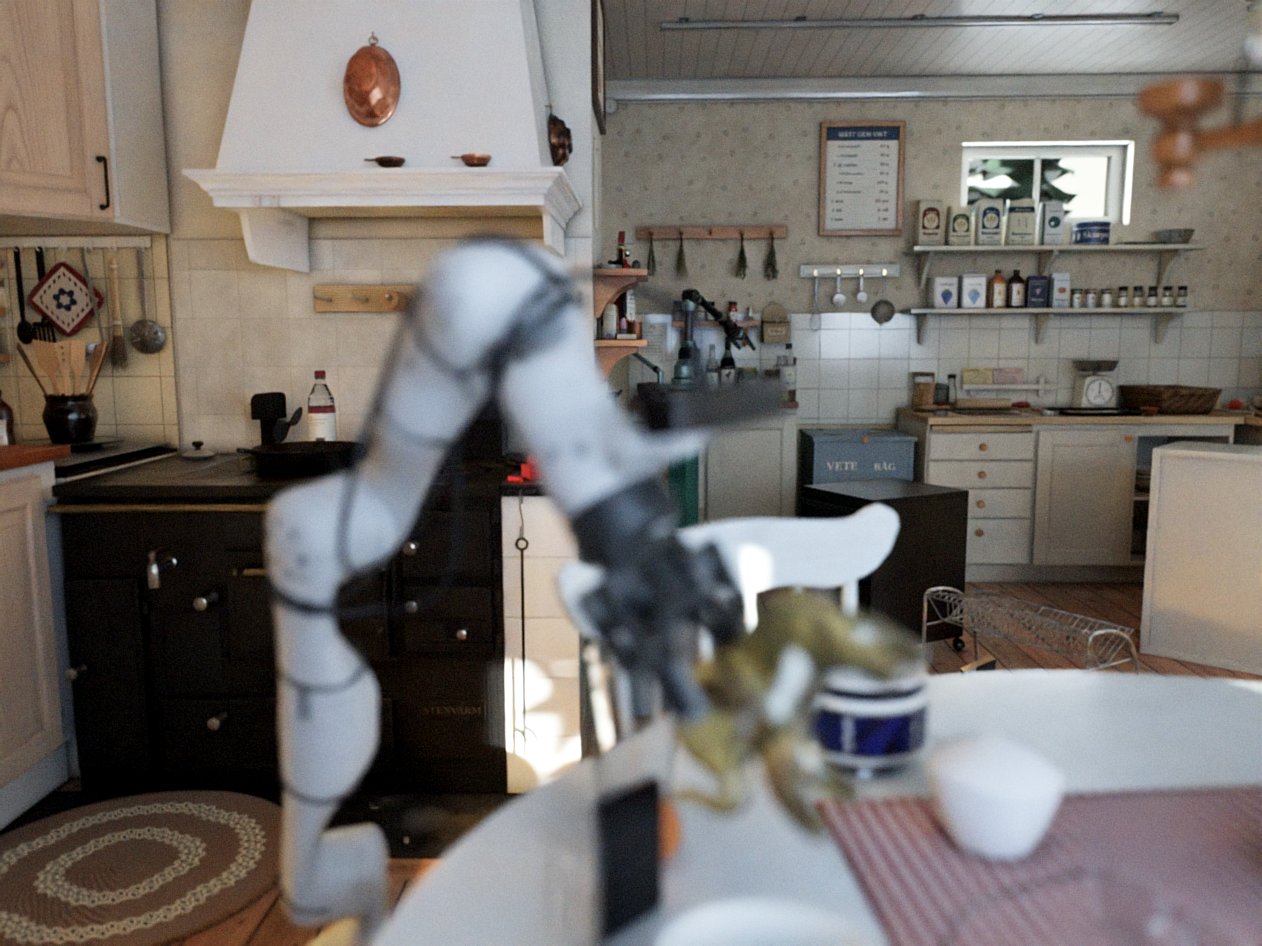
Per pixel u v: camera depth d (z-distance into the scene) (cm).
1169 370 520.2
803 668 62.1
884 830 86.9
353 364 319.0
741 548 133.1
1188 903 75.9
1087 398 503.7
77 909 209.7
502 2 257.5
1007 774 80.5
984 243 499.9
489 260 68.2
